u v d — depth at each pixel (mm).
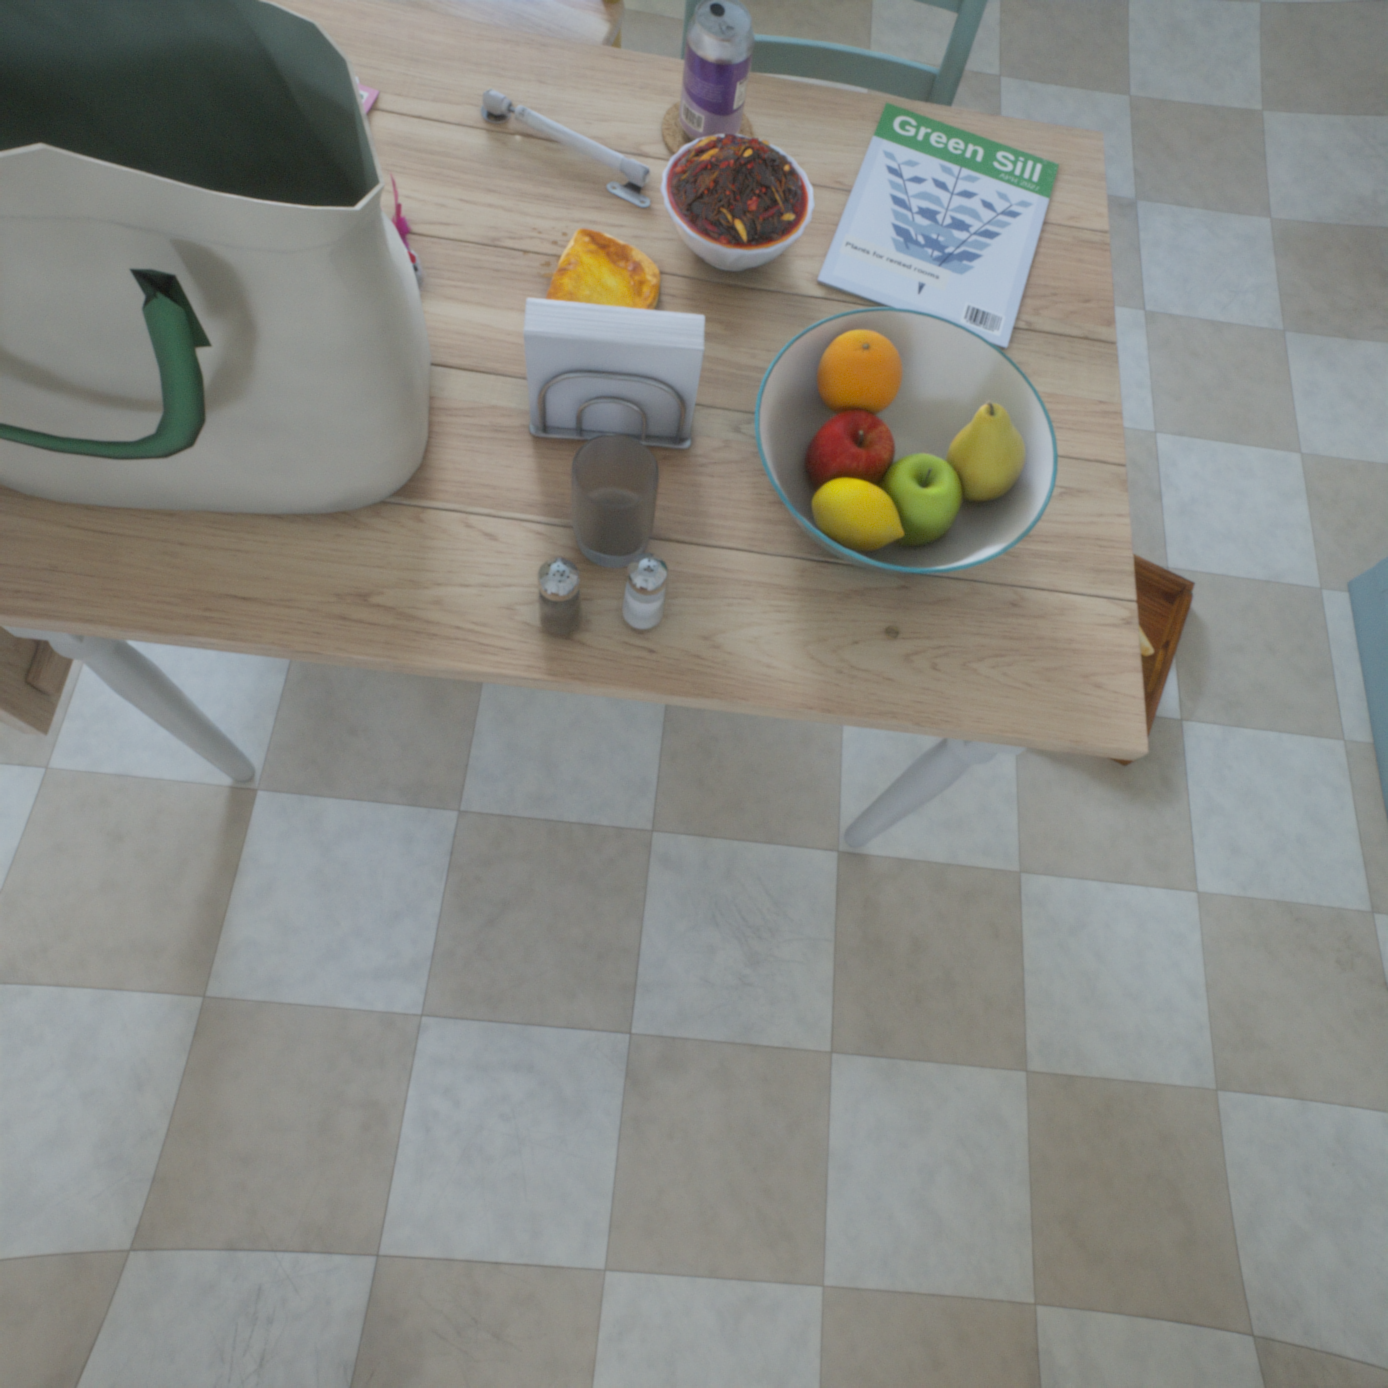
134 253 625
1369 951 1646
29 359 685
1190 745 1736
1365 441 2019
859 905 1568
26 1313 1280
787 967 1522
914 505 858
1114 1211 1460
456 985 1456
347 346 683
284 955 1442
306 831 1506
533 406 895
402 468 834
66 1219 1310
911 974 1541
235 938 1442
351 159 705
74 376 704
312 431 747
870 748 1662
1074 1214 1452
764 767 1628
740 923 1536
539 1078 1427
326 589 846
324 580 849
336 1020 1421
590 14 1539
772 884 1563
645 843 1561
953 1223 1428
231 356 685
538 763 1584
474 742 1584
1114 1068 1530
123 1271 1297
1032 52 2298
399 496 885
